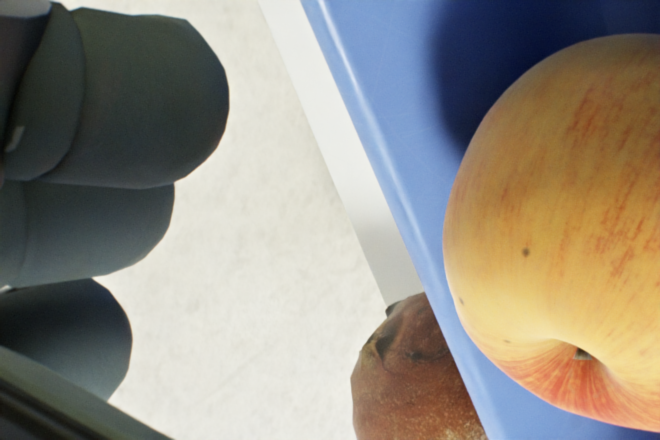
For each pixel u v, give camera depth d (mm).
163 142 114
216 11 425
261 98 453
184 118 114
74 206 134
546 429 362
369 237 455
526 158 246
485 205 249
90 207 135
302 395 528
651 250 234
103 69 109
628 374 245
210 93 116
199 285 465
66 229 134
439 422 400
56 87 106
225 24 430
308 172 482
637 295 235
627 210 235
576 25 293
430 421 402
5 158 107
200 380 483
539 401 356
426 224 304
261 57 446
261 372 505
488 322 256
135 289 445
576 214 238
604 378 259
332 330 526
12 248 132
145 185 118
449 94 288
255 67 446
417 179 296
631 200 235
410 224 302
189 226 452
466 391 397
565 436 365
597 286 236
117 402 459
